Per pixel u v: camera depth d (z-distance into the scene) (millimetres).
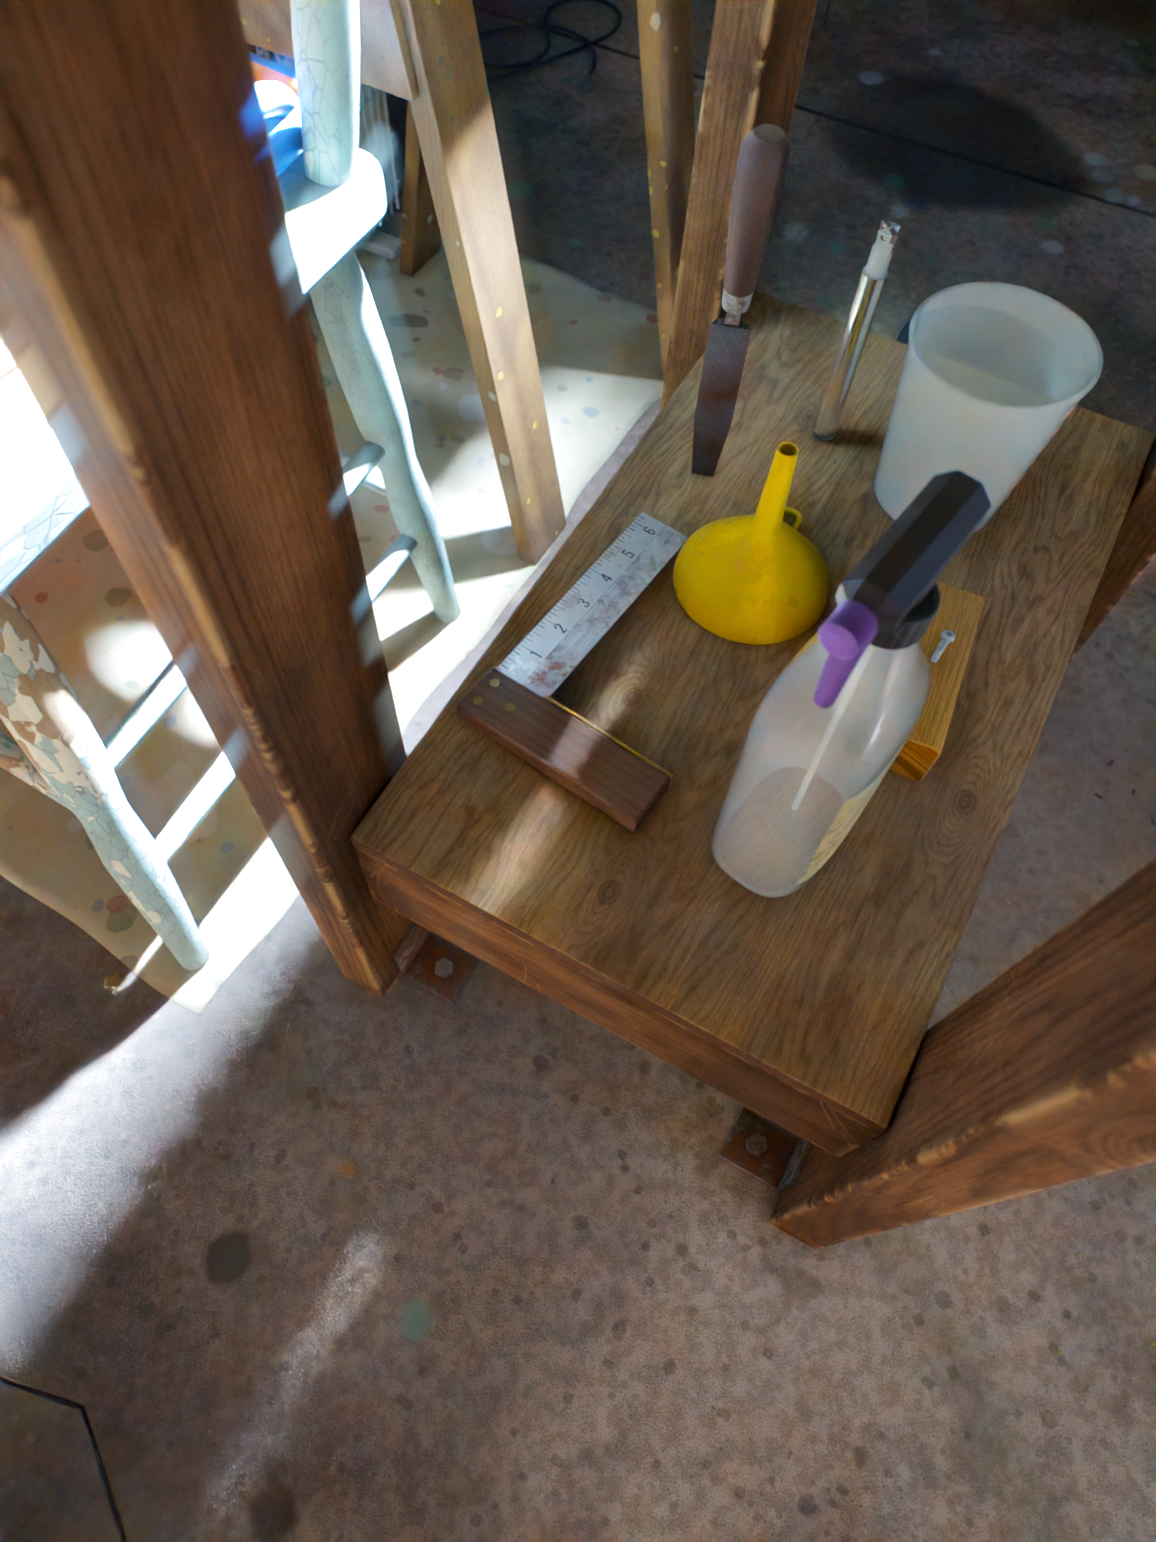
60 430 310
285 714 457
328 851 572
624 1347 690
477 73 688
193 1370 681
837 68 1454
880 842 585
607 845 582
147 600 385
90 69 235
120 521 341
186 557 345
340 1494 650
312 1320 696
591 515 700
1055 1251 721
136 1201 731
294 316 338
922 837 586
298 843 555
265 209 304
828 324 798
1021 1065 370
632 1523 644
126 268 269
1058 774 906
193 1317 696
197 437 323
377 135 1192
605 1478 655
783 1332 695
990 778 605
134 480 311
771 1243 722
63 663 952
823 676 391
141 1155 746
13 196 232
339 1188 737
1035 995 394
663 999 540
